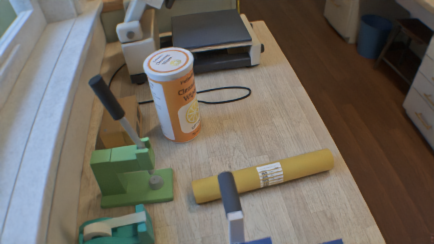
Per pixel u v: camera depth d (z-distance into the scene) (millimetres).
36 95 518
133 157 539
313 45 2454
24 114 484
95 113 795
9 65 509
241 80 886
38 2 672
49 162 416
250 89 850
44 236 357
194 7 1058
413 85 1739
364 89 2094
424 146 1761
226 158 701
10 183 388
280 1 3042
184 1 1029
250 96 840
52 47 635
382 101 2018
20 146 435
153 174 651
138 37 748
